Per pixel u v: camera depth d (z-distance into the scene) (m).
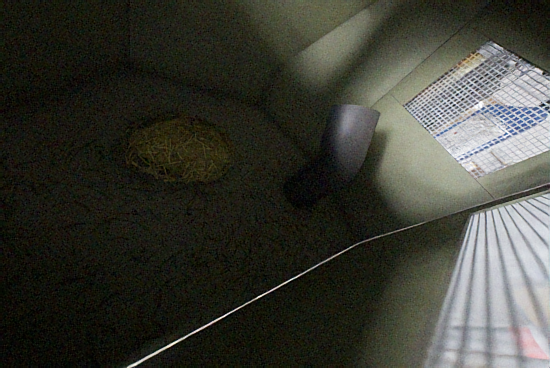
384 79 0.468
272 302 0.241
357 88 0.506
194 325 0.240
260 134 0.585
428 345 0.077
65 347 0.179
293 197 0.462
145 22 0.381
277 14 0.410
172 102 0.449
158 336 0.216
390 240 0.372
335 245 0.481
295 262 0.381
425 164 0.419
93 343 0.189
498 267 0.120
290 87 0.591
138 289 0.230
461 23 0.367
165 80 0.481
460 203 0.375
